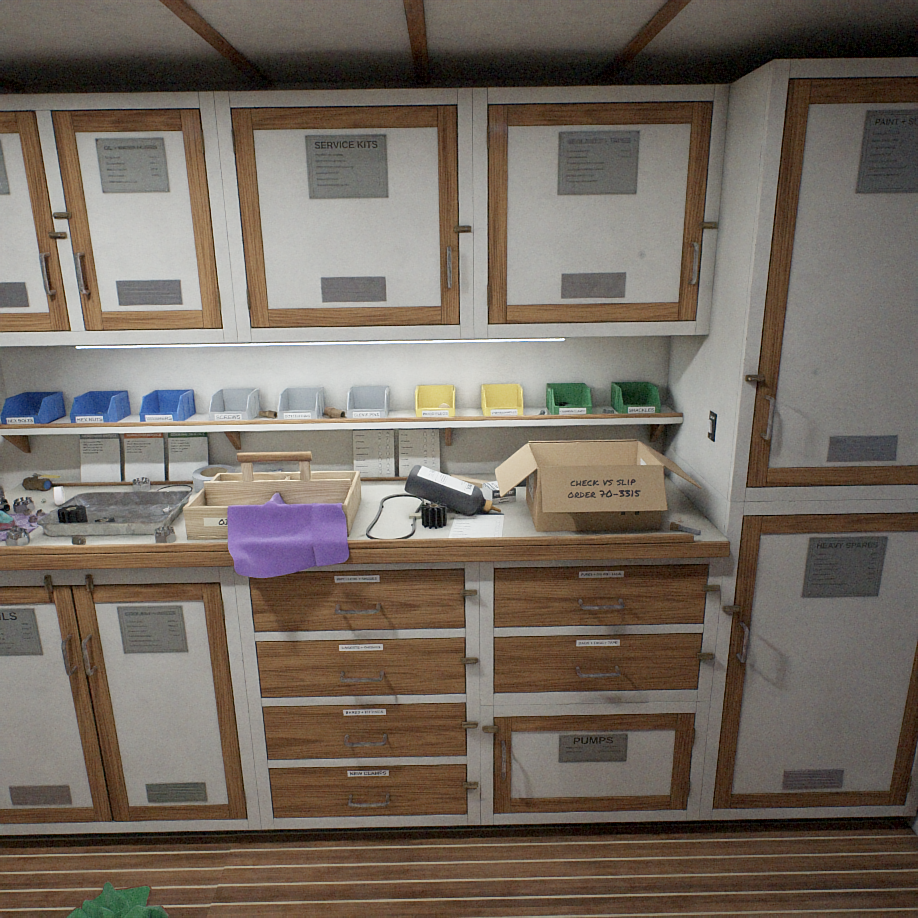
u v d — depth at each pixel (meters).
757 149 1.530
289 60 1.718
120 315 1.800
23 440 2.180
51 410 2.101
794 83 1.461
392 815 1.961
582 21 1.452
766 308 1.587
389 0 1.311
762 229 1.540
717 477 1.790
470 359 2.152
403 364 2.154
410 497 2.048
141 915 1.731
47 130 1.680
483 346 2.142
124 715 1.863
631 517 1.781
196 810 1.944
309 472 1.867
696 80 1.957
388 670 1.830
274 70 1.811
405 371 2.160
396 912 1.782
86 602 1.767
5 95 1.658
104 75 1.836
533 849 1.961
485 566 1.753
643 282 1.796
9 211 1.733
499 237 1.759
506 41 1.586
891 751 1.922
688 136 1.703
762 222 1.536
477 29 1.495
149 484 2.142
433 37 1.547
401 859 1.936
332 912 1.784
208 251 1.760
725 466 1.737
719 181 1.728
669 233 1.764
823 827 2.019
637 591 1.776
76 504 1.972
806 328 1.604
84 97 1.661
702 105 1.681
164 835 2.027
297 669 1.827
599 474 1.734
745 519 1.726
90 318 1.802
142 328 1.810
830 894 1.812
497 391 2.170
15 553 1.695
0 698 1.845
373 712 1.864
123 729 1.875
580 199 1.740
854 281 1.576
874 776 1.943
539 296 1.803
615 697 1.860
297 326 1.814
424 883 1.862
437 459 2.210
